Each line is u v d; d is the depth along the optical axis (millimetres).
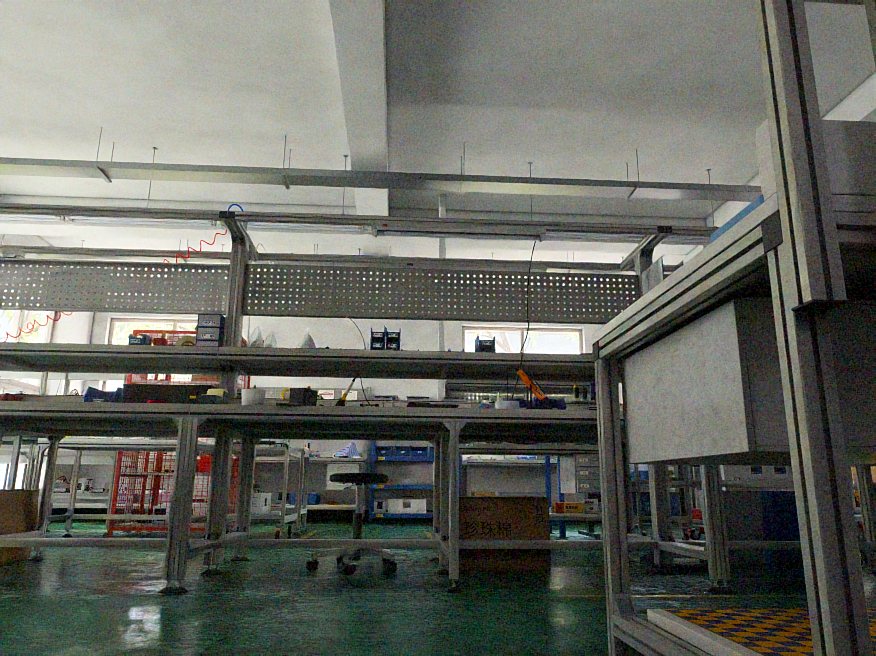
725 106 5133
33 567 3654
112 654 1789
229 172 5514
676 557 4133
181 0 4061
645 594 2895
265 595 2781
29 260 3837
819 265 722
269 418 3027
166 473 6099
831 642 672
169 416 3000
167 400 3297
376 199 6245
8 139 5715
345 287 3870
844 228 793
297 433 4270
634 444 1377
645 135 5563
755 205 953
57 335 8713
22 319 7949
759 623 1134
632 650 1327
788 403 756
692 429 1109
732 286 941
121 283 3840
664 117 5291
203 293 3857
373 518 8989
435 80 4837
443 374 3958
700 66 4651
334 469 8399
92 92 5021
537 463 8573
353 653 1823
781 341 772
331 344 9529
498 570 3699
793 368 748
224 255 4192
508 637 2035
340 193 6710
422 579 3309
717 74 4739
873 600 2787
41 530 4020
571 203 6899
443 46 4464
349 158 5995
